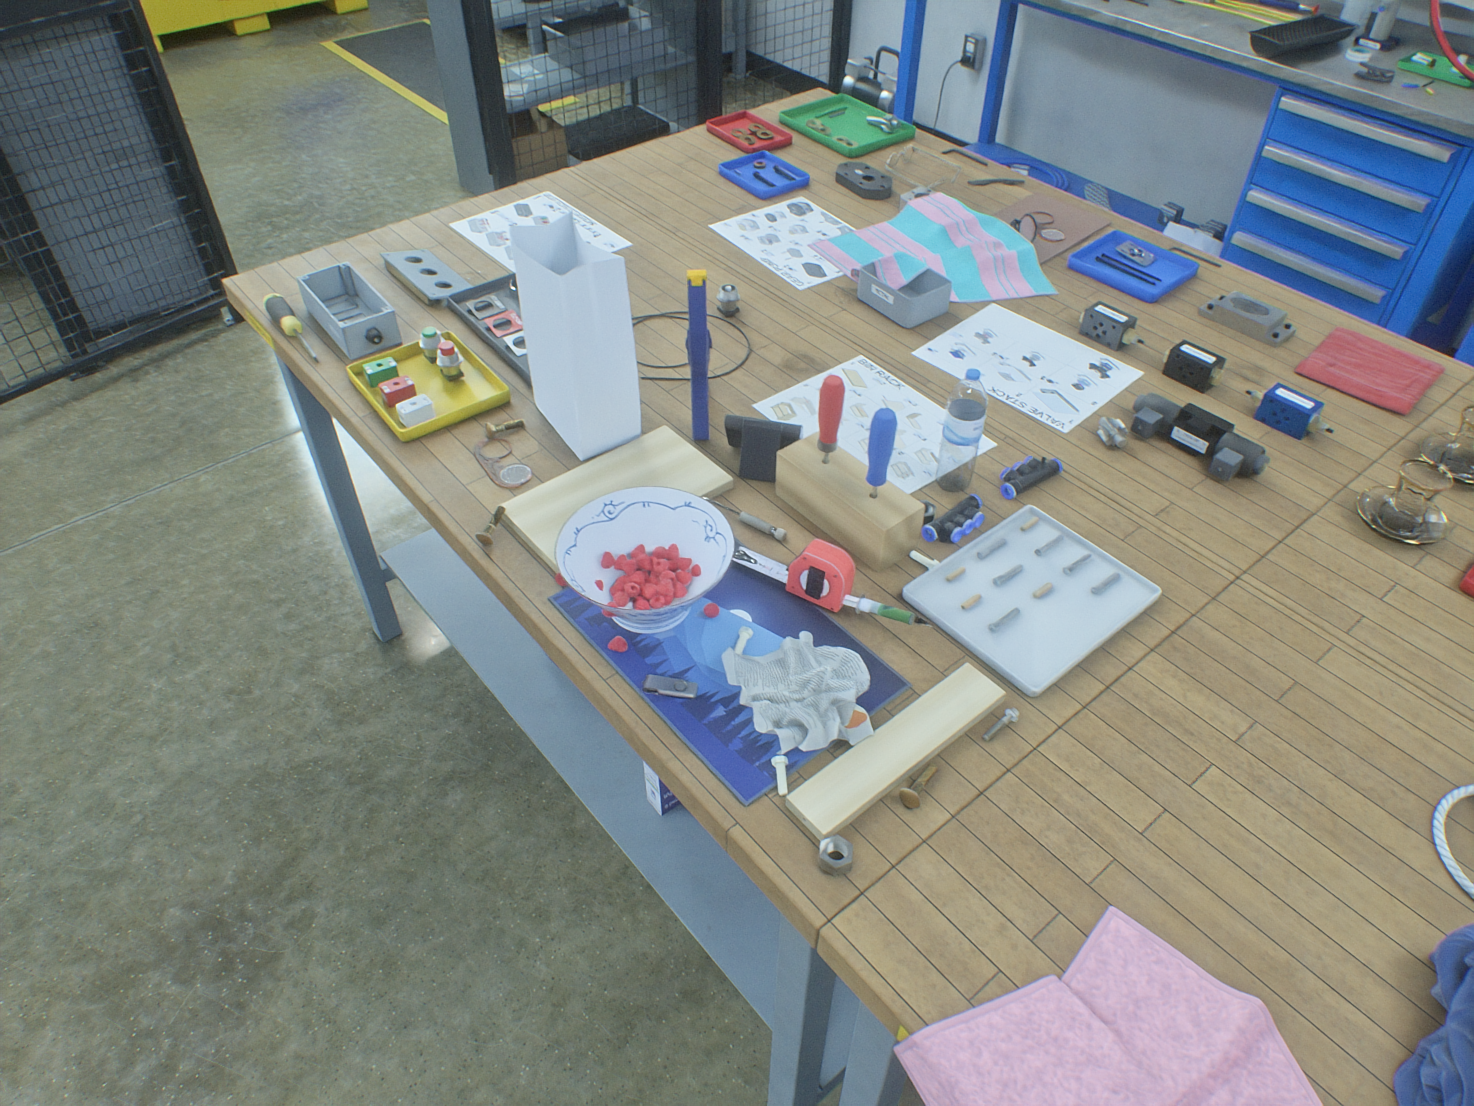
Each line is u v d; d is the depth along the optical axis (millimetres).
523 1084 1676
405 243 1860
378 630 2327
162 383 3090
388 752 2141
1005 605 1220
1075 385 1549
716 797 1033
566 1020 1750
